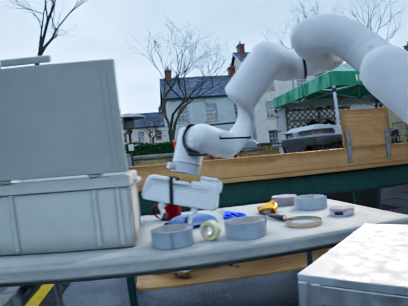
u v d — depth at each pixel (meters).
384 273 0.505
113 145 0.854
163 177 0.915
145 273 0.847
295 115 8.872
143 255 0.817
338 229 0.892
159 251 0.844
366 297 0.484
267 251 0.846
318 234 0.875
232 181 1.792
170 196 0.907
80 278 0.774
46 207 0.877
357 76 5.891
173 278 1.878
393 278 0.480
